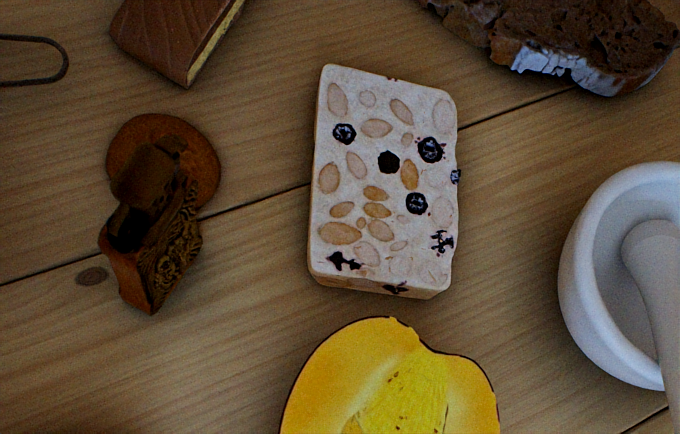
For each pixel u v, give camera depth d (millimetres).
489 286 285
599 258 287
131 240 190
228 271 254
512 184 299
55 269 237
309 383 216
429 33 301
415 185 268
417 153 271
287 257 262
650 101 330
